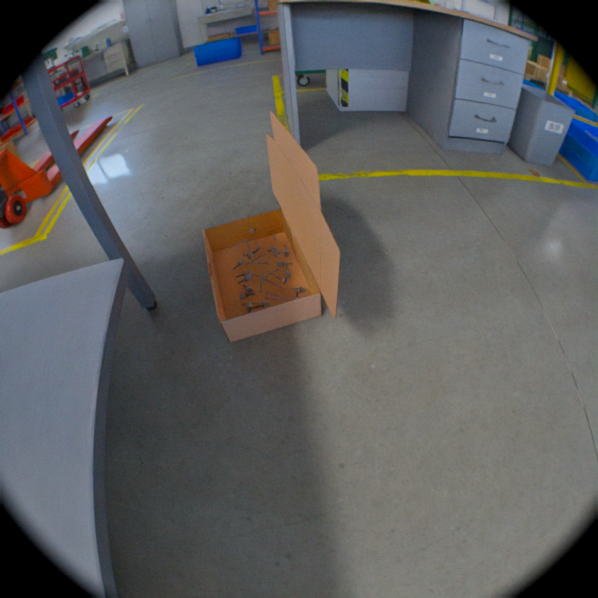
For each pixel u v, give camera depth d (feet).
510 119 3.905
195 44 14.945
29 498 1.165
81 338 1.886
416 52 4.232
